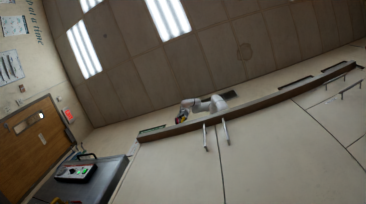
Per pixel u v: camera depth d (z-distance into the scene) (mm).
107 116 3325
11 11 1841
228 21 2323
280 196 289
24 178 1533
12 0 1834
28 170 1660
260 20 2208
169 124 2307
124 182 601
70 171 797
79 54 2942
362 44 1473
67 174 796
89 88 3170
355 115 312
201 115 2171
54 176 810
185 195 441
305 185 269
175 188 486
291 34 2156
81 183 727
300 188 272
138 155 771
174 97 2918
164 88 2891
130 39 2689
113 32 2690
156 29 2554
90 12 2617
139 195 504
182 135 798
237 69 2559
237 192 373
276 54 2336
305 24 2023
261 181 366
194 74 2717
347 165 217
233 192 380
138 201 477
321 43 2044
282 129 508
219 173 473
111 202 502
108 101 3189
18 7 2003
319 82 596
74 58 2992
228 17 2297
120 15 2566
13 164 1455
